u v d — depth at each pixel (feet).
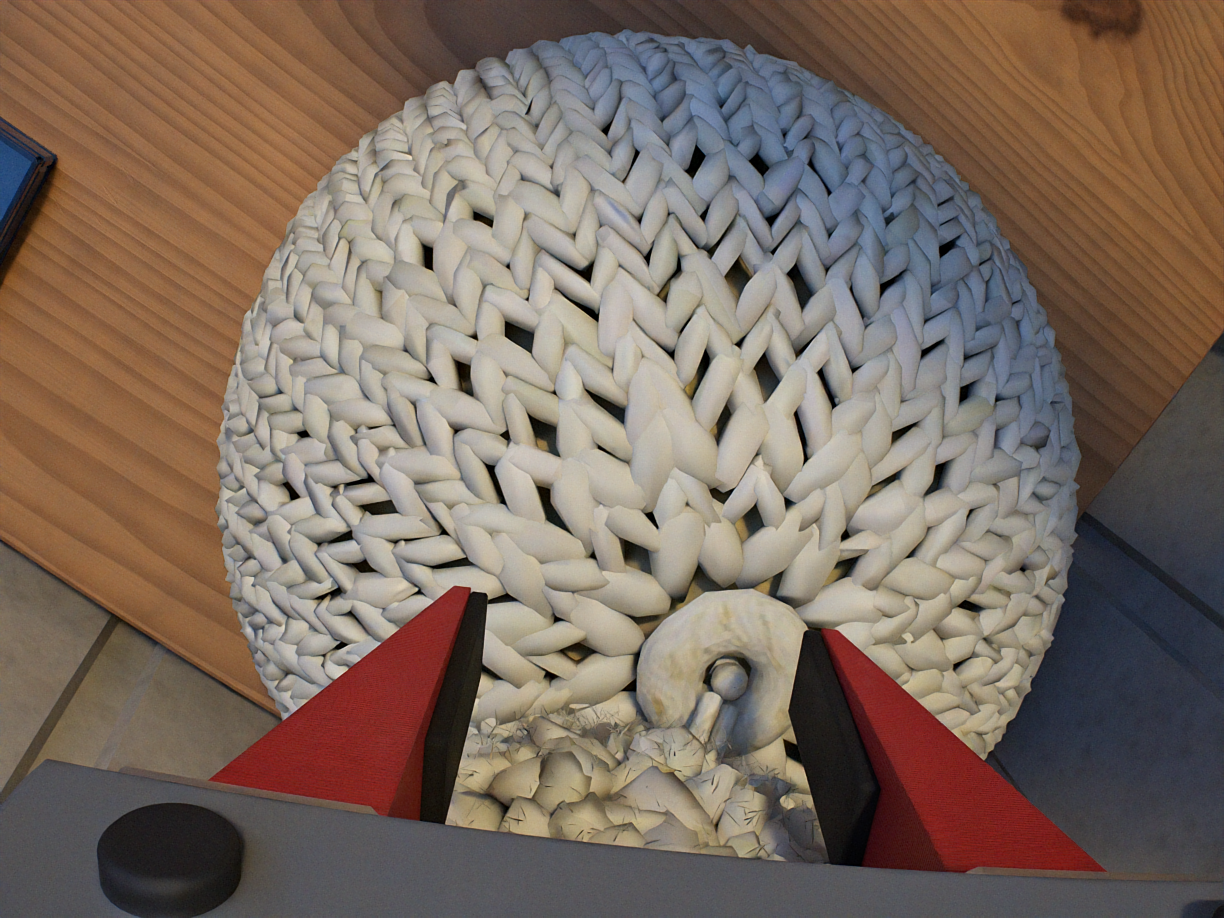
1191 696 1.013
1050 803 1.097
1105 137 0.934
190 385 0.929
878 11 0.883
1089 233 0.961
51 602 1.009
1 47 0.823
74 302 0.896
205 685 1.076
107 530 0.962
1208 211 0.965
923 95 0.909
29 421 0.923
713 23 0.876
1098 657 1.157
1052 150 0.934
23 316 0.894
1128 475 1.276
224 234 0.892
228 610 0.997
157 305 0.904
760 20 0.878
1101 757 1.072
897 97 0.908
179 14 0.832
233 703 1.083
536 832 0.355
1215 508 1.120
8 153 0.802
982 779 0.291
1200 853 0.901
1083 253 0.967
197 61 0.845
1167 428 1.258
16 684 0.883
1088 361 1.001
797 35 0.885
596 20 0.867
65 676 0.937
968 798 0.279
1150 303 0.988
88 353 0.910
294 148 0.876
